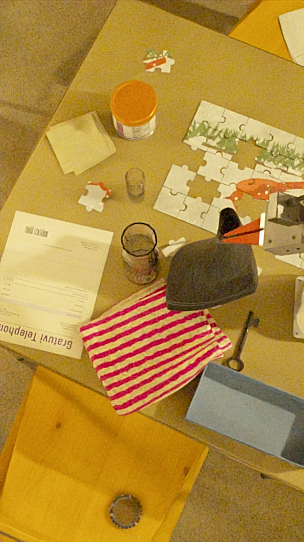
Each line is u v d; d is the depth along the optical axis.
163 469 1.671
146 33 1.663
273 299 1.502
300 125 1.600
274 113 1.608
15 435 1.735
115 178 1.575
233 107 1.613
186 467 1.672
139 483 1.664
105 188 1.566
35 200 1.565
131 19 1.673
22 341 1.487
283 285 1.510
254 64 1.639
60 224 1.549
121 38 1.661
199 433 1.437
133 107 1.518
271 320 1.491
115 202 1.561
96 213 1.555
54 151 1.587
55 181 1.575
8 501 1.659
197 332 1.454
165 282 1.507
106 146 1.577
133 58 1.647
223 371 1.464
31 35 2.469
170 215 1.550
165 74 1.636
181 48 1.652
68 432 1.695
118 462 1.677
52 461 1.679
